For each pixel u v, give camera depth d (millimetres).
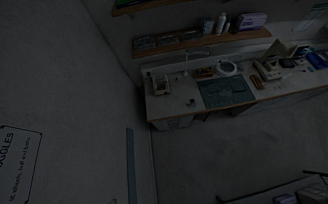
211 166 1540
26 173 231
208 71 1099
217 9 765
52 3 378
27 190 222
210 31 811
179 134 1801
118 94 947
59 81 400
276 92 995
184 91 1125
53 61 381
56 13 400
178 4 711
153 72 1198
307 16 819
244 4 737
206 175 1497
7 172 196
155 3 514
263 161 1462
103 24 749
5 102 218
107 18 718
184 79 1191
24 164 232
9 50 234
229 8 763
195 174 1521
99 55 735
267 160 1458
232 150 1593
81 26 571
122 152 818
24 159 235
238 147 1599
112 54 953
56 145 343
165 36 876
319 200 844
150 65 1161
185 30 883
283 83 1027
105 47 839
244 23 743
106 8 659
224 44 1090
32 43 300
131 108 1215
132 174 869
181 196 1420
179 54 1141
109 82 823
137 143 1189
